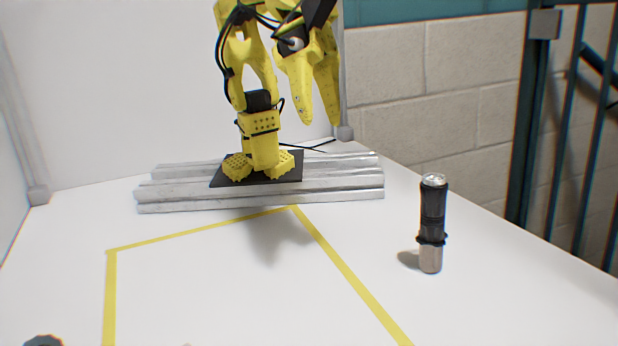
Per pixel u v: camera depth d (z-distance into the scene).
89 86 0.726
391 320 0.388
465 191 1.377
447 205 0.591
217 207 0.635
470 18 1.169
